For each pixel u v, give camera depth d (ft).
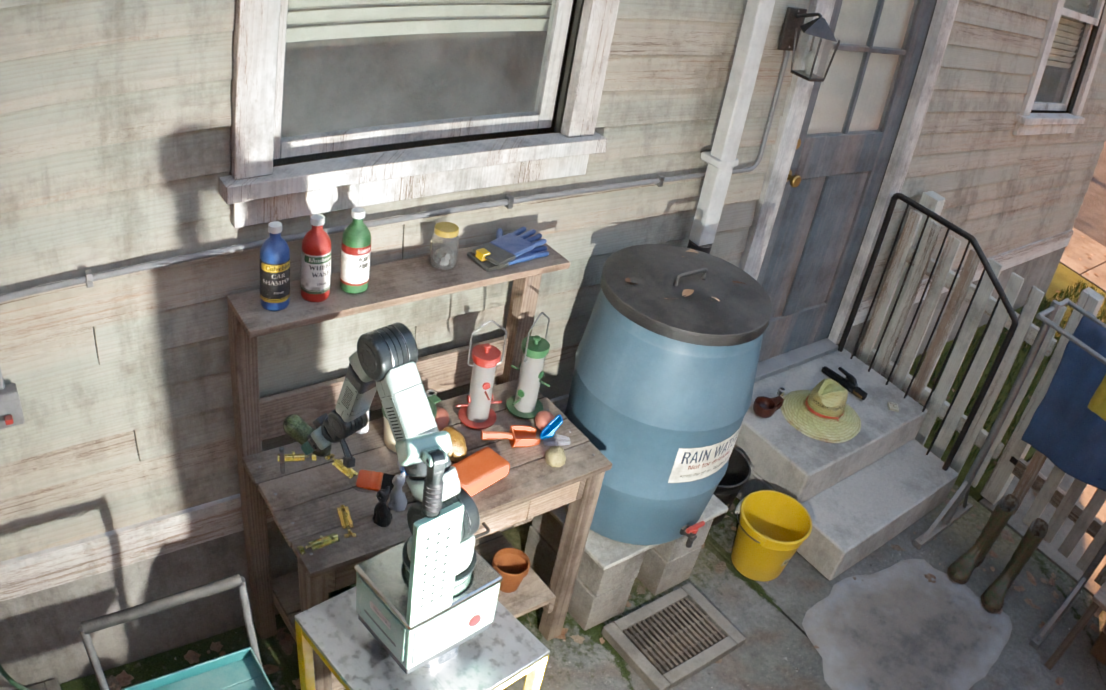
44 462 6.699
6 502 6.625
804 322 13.477
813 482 11.531
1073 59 15.966
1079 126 16.945
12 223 5.530
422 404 5.793
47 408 6.459
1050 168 16.940
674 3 8.244
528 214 8.664
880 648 10.389
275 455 7.716
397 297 7.279
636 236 9.801
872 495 12.074
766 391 12.802
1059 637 10.814
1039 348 10.728
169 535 7.907
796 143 10.538
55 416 6.572
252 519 8.096
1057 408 11.096
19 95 5.076
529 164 8.198
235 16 5.798
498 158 7.785
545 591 9.489
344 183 6.961
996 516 11.368
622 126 8.784
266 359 7.645
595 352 8.716
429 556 5.409
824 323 13.924
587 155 8.577
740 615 10.627
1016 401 12.357
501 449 8.342
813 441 11.944
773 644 10.282
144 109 5.762
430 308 8.544
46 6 4.888
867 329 14.523
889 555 11.919
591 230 9.337
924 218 13.320
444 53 8.936
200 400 7.430
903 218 12.609
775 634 10.425
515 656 6.557
